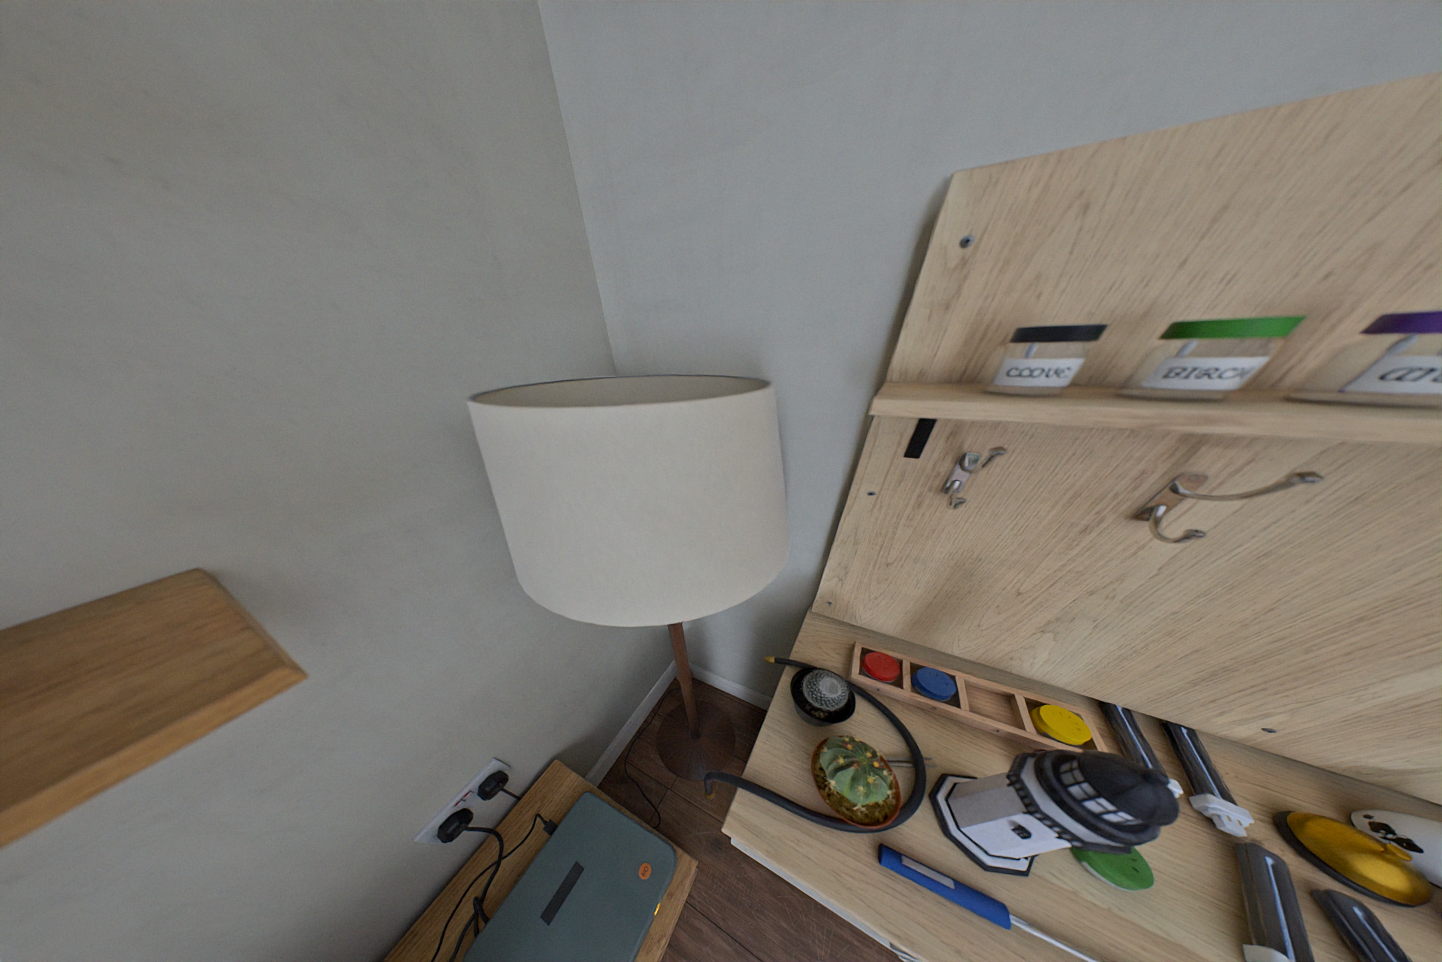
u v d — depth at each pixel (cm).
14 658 19.5
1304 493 29.7
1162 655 44.1
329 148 27.0
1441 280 21.4
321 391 30.7
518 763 71.4
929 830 41.3
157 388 23.8
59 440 21.5
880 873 38.1
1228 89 22.9
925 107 28.8
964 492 42.6
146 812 29.3
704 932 79.4
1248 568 34.6
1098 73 24.5
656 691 127.0
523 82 36.6
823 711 49.8
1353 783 44.3
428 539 42.4
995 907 34.4
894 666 58.4
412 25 28.8
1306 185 21.5
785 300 42.3
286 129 25.1
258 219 25.2
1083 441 34.3
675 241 43.8
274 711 34.6
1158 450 32.2
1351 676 36.4
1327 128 20.2
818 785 41.2
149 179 21.5
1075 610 45.6
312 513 32.6
